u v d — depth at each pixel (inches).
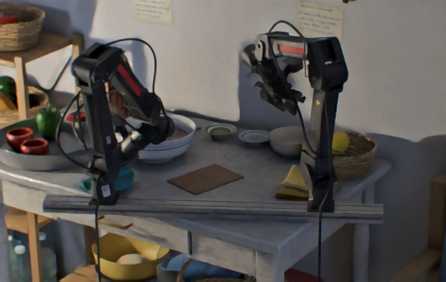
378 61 140.55
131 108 132.53
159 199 131.67
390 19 137.98
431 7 134.78
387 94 141.32
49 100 170.65
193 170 141.62
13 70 172.53
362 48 141.13
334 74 121.95
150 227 134.90
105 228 138.68
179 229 132.69
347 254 151.72
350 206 129.25
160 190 136.63
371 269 150.50
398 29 137.84
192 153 146.30
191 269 153.71
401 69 139.28
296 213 128.53
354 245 146.52
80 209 131.19
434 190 138.50
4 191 146.22
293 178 135.90
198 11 151.95
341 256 152.31
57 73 167.44
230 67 152.09
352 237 146.61
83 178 139.47
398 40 138.29
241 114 153.53
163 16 155.06
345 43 142.13
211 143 149.10
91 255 174.54
